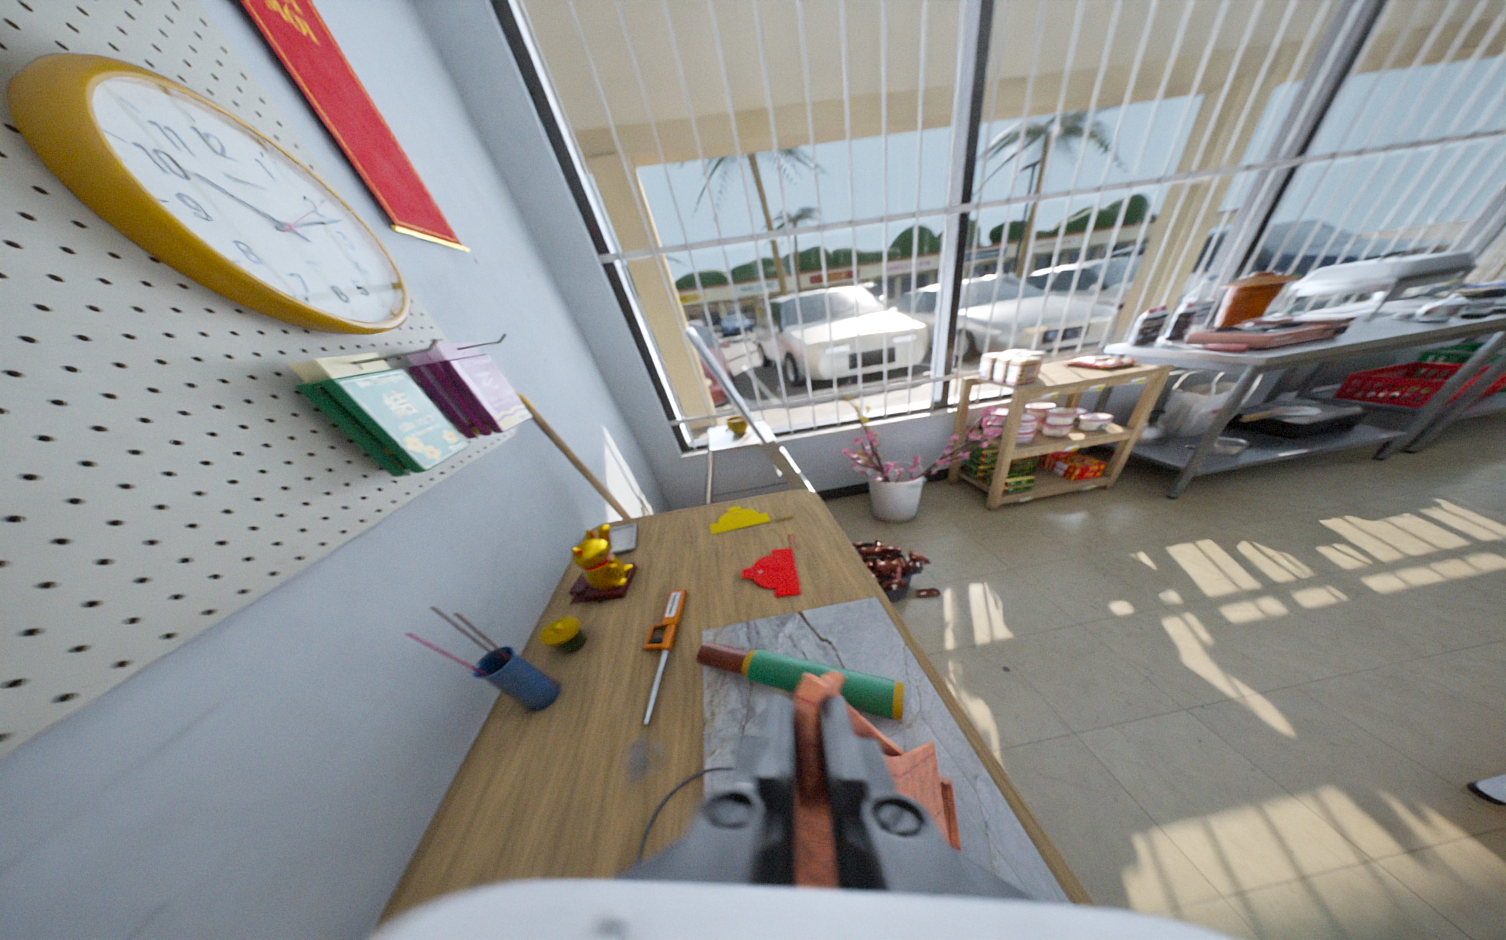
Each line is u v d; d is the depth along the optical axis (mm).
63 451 248
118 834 238
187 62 385
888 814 66
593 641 606
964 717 423
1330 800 754
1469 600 1094
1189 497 1725
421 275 663
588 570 660
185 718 277
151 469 282
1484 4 1263
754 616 607
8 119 265
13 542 222
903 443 2004
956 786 364
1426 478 1618
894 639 527
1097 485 1845
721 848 59
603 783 412
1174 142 1378
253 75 449
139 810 248
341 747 360
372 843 361
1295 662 1004
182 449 301
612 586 696
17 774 214
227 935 267
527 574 704
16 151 265
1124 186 1448
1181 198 1497
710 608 638
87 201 287
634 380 1589
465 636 532
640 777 413
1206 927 635
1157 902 666
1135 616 1198
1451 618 1053
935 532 1748
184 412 308
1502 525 1328
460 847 377
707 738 439
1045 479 1893
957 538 1685
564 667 566
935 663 1144
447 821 399
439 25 962
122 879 235
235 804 287
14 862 207
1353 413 1727
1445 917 611
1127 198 1466
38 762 221
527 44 1044
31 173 268
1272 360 1274
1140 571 1364
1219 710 925
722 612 625
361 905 341
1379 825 714
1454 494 1504
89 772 235
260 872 289
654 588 707
